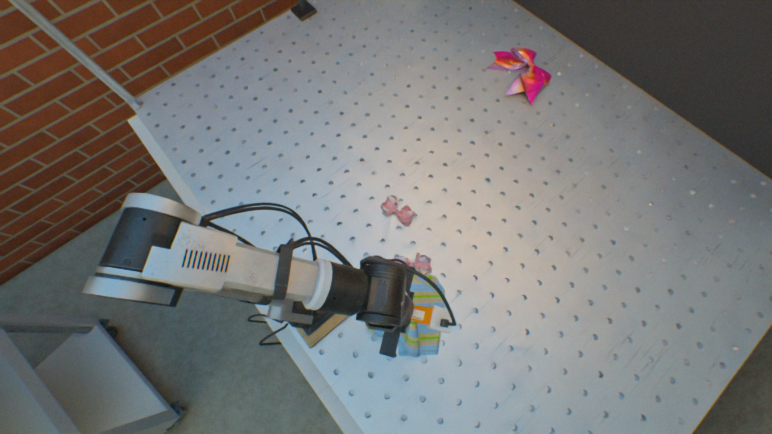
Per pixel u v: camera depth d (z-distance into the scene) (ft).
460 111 2.784
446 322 1.533
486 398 2.024
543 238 2.380
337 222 2.445
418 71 2.944
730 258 2.310
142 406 4.033
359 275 1.198
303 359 2.125
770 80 2.171
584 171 2.567
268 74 2.955
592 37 2.878
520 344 2.130
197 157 2.659
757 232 2.374
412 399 2.027
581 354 2.118
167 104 2.881
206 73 2.969
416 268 2.315
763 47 2.099
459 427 1.971
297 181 2.570
